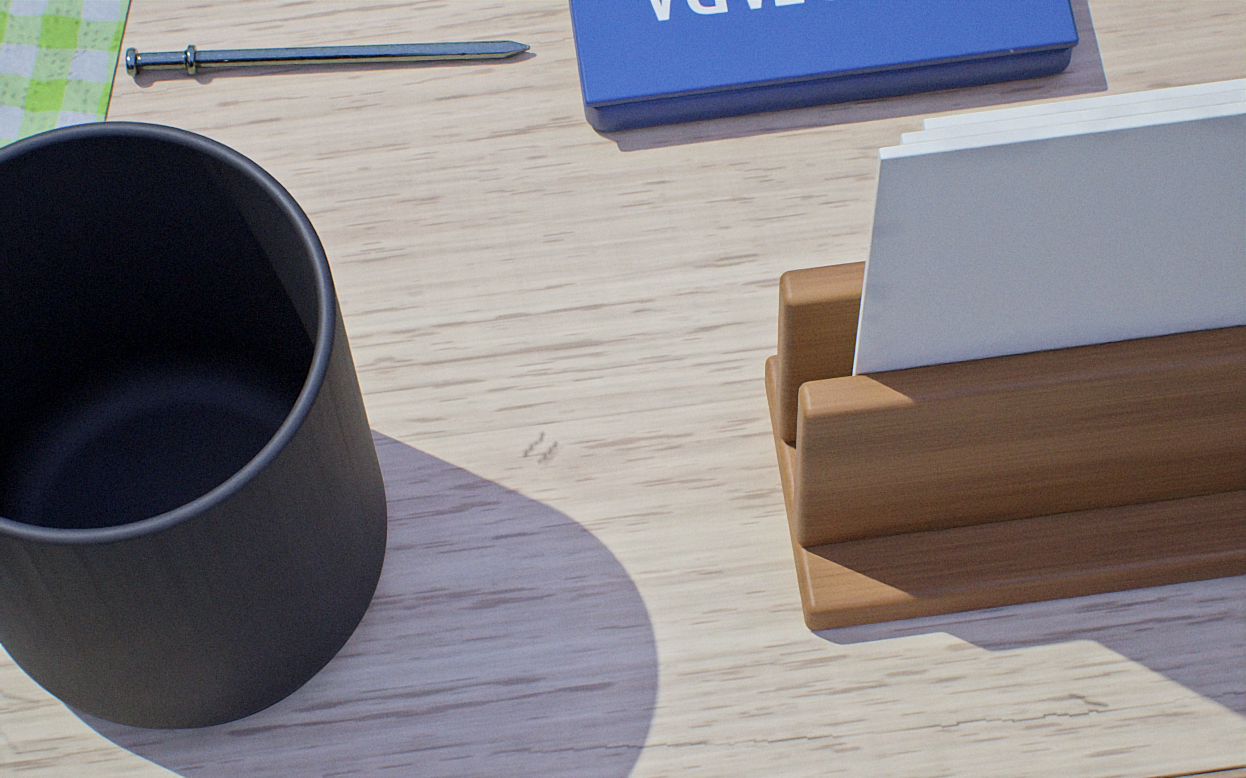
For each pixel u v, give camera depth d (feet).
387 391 2.140
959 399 1.852
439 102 2.245
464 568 2.077
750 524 2.084
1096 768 1.996
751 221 2.190
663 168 2.213
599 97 2.182
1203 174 1.663
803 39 2.198
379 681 2.042
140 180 1.881
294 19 2.283
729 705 2.025
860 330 1.802
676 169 2.212
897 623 2.047
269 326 2.018
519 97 2.245
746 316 2.156
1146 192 1.675
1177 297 1.816
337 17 2.282
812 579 2.021
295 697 2.039
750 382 2.132
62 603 1.797
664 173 2.211
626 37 2.204
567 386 2.136
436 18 2.279
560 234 2.191
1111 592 2.051
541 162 2.219
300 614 1.911
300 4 2.289
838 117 2.227
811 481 1.933
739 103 2.208
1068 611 2.046
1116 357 1.856
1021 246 1.720
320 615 1.938
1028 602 2.043
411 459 2.115
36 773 2.022
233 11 2.288
